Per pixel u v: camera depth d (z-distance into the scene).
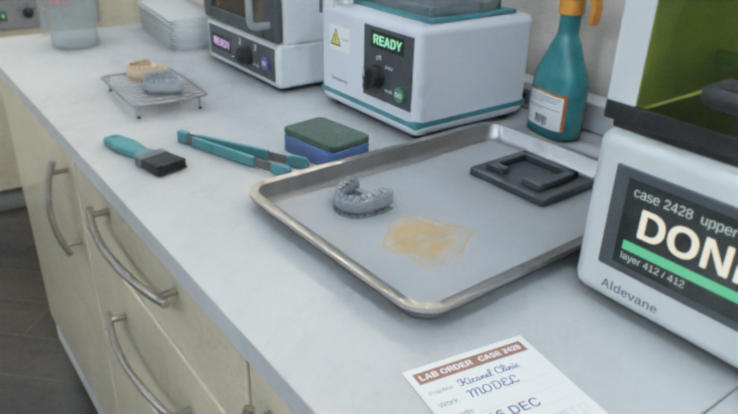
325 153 0.795
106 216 0.893
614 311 0.558
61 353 1.750
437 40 0.841
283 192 0.728
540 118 0.917
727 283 0.464
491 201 0.728
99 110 0.976
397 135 0.915
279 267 0.606
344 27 0.946
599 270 0.552
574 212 0.709
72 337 1.436
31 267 2.116
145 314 0.854
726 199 0.451
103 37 1.384
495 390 0.467
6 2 2.149
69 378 1.666
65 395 1.613
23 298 1.965
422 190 0.749
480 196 0.738
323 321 0.535
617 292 0.543
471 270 0.601
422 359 0.497
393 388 0.468
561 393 0.467
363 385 0.470
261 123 0.944
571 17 0.856
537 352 0.506
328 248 0.594
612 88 0.502
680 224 0.481
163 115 0.964
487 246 0.640
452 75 0.879
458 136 0.874
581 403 0.458
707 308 0.481
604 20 0.942
